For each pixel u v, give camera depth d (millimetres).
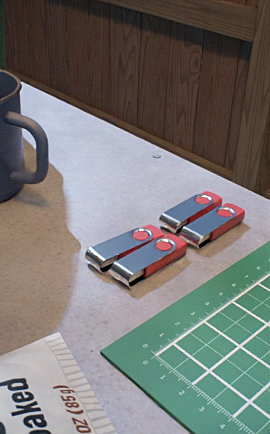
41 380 243
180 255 361
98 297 328
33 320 310
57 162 472
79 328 306
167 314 314
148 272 342
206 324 308
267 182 1783
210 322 310
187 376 277
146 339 297
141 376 276
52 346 271
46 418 220
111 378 277
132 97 2146
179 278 346
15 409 220
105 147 500
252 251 372
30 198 421
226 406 262
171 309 318
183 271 352
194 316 313
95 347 295
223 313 316
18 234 381
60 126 536
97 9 2119
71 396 240
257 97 1608
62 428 220
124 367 280
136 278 343
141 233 368
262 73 1567
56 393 237
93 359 288
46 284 337
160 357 287
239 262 357
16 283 337
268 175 1767
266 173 1752
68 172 458
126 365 281
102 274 347
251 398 266
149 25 1947
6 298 325
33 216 400
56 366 256
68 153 487
